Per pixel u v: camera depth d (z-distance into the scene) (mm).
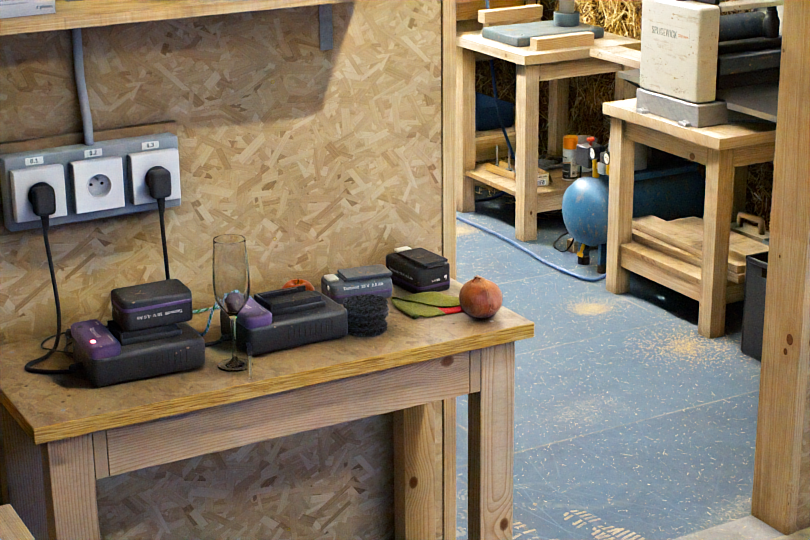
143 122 2706
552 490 4030
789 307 3642
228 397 2497
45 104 2613
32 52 2579
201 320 2784
